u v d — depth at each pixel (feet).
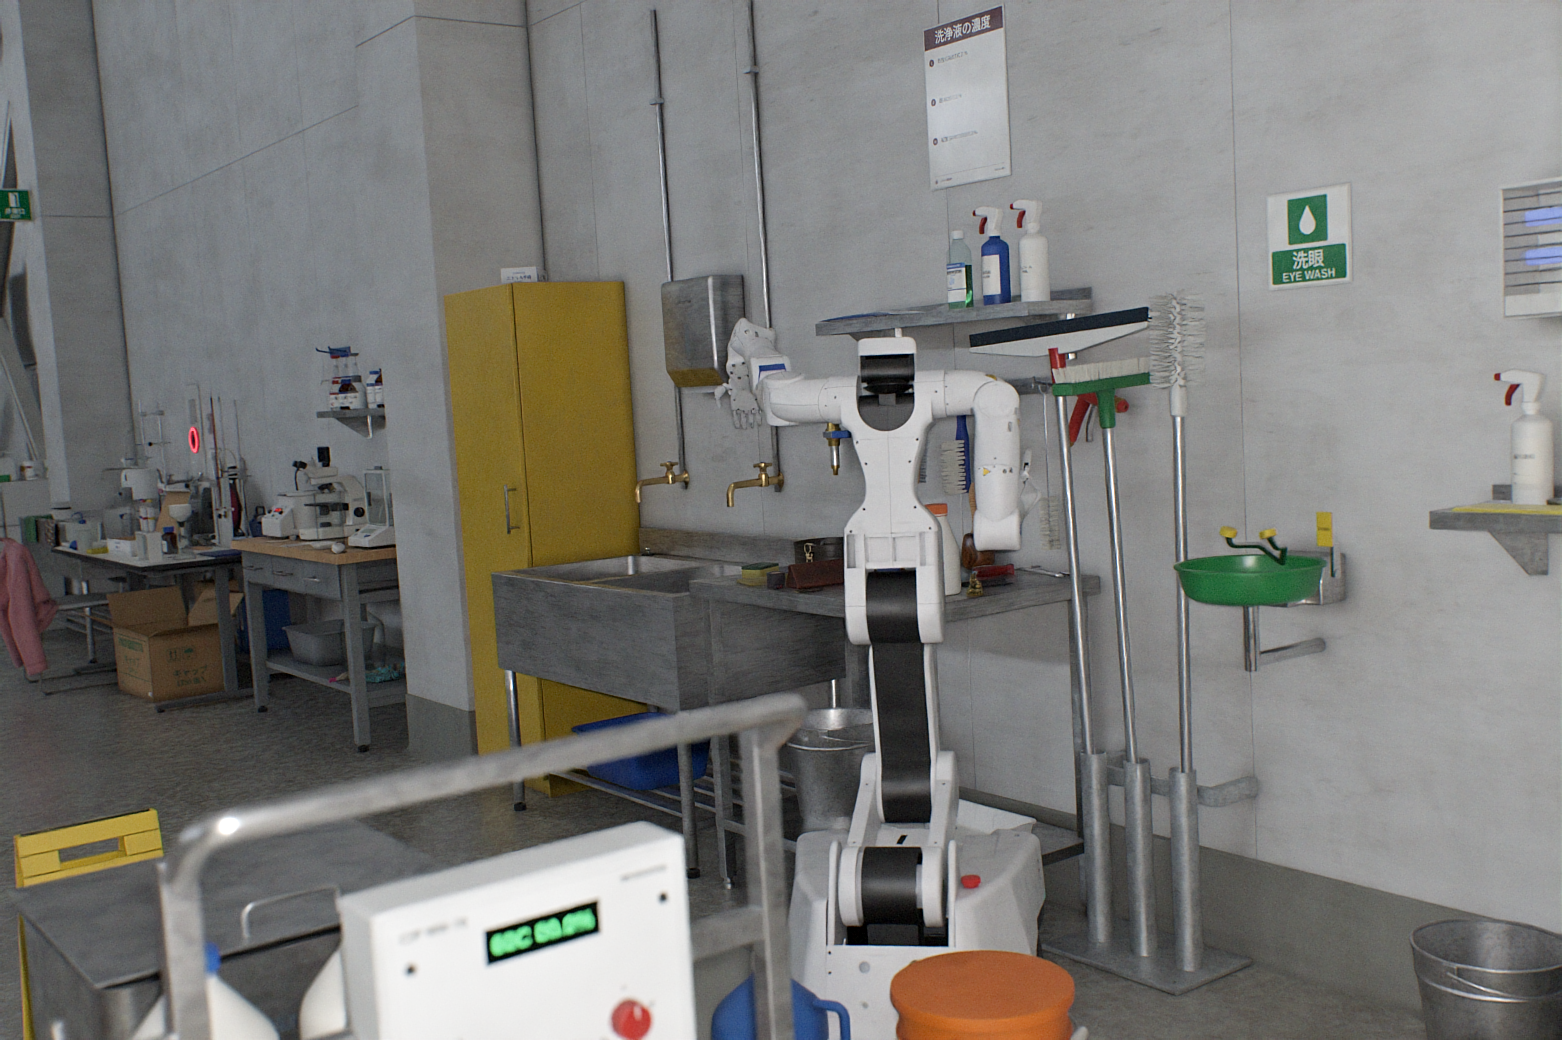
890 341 11.084
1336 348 11.027
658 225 17.774
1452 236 10.268
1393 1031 10.675
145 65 32.537
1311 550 11.354
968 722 14.465
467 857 15.990
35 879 10.280
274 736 22.550
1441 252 10.339
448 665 19.898
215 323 30.657
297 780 19.774
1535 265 9.793
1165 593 12.465
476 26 19.281
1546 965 9.982
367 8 19.831
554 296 17.937
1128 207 12.373
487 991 4.776
